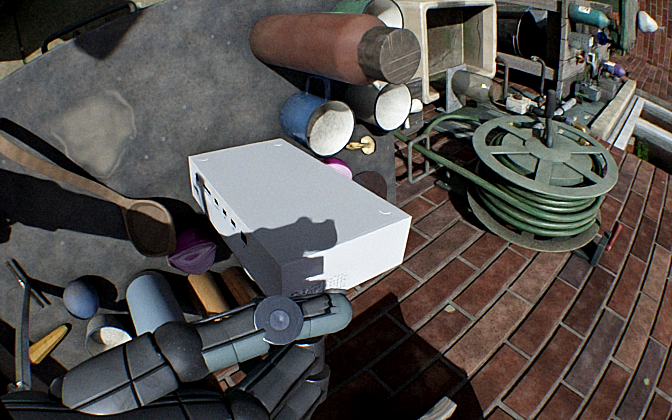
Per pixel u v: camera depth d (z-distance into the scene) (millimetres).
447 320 646
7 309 327
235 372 601
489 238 810
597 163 658
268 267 299
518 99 1255
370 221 344
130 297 438
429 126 1185
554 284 660
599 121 1187
